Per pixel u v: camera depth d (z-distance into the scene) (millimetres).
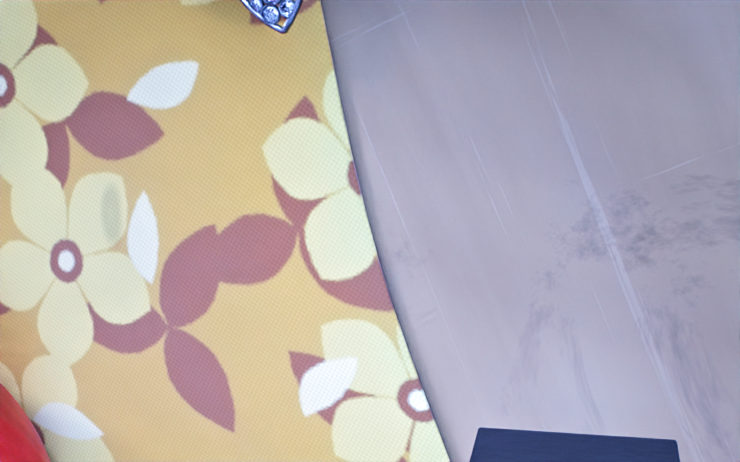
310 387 323
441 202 299
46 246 338
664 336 290
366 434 321
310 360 320
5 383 356
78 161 327
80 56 318
